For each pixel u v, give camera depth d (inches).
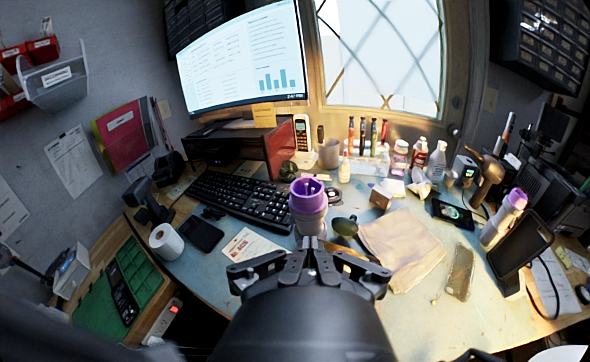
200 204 18.37
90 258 9.67
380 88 21.66
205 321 22.02
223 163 25.05
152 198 14.33
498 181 7.02
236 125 21.11
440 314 4.86
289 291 2.05
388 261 9.33
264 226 14.76
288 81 14.57
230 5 15.12
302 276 3.91
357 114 25.86
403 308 6.51
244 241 13.41
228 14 15.79
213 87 17.86
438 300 5.76
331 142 21.56
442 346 2.93
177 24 17.19
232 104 18.51
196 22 17.97
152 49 18.71
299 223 9.31
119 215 19.68
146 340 5.46
